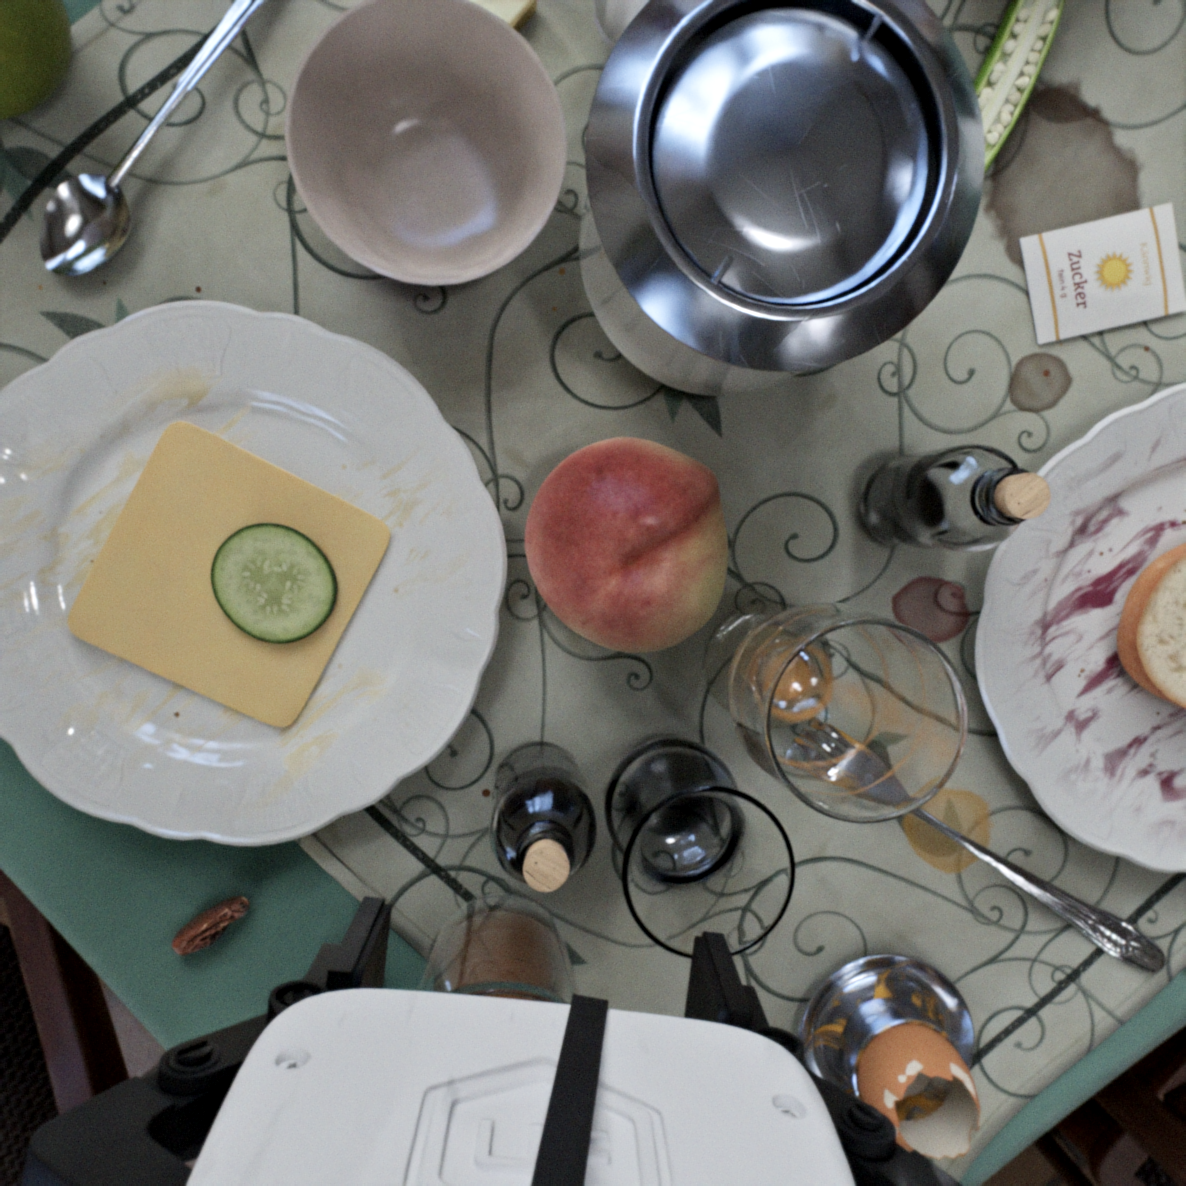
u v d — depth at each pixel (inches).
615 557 13.10
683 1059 6.60
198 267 15.09
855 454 16.15
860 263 11.06
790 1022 16.81
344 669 15.48
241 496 15.01
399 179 14.90
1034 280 16.09
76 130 14.80
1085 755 16.37
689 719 16.27
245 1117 5.65
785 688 14.89
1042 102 15.96
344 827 15.91
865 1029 15.84
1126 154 16.14
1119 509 16.34
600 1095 6.07
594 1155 5.53
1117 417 15.61
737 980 8.75
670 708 16.23
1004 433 16.33
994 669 15.82
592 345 15.66
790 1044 8.12
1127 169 16.16
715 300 10.80
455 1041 6.46
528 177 14.61
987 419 16.29
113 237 14.79
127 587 14.94
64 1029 27.26
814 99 10.70
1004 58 15.54
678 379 13.84
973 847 16.20
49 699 14.80
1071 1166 47.07
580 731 16.13
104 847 15.66
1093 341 16.33
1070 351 16.32
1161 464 16.09
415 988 16.25
